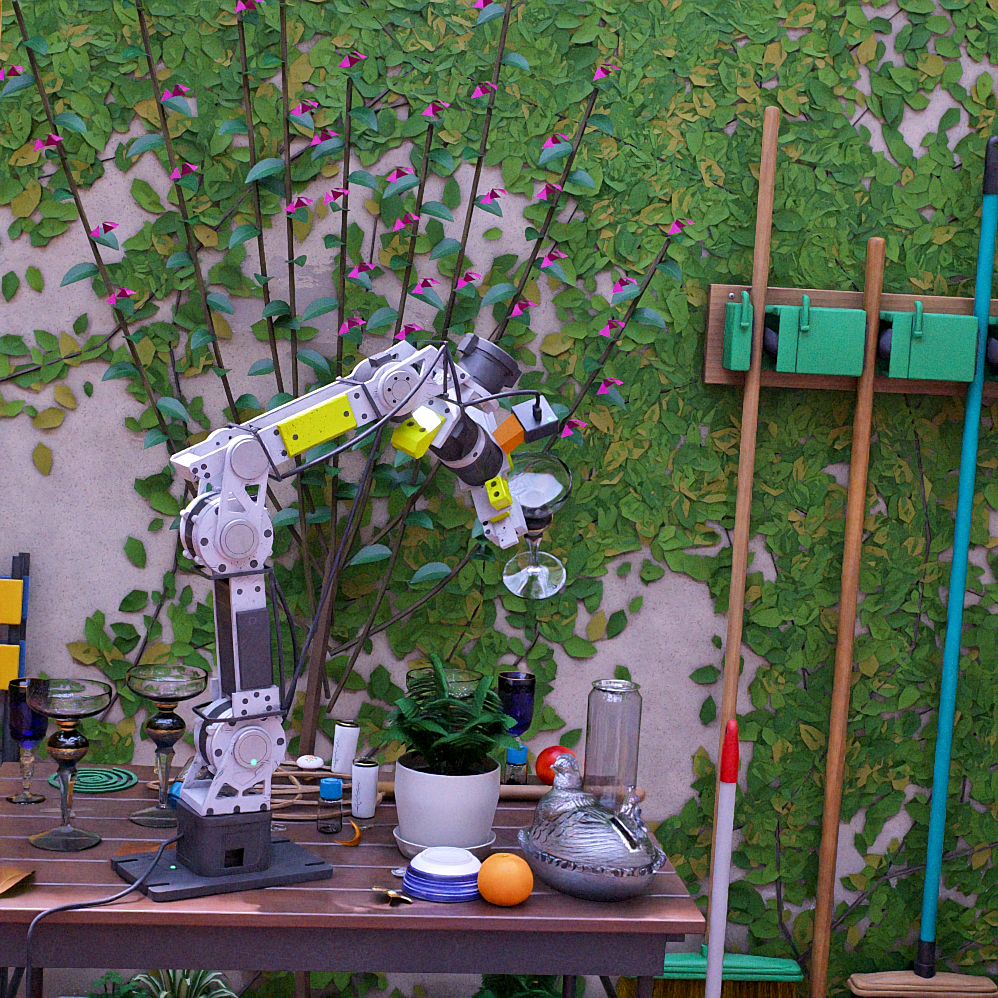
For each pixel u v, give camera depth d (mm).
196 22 2747
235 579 2118
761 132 2835
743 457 2836
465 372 2199
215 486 2151
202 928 2076
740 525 2847
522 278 2765
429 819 2246
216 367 2749
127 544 2831
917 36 2839
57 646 2847
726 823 2650
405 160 2801
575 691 2924
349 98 2703
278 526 2848
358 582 2867
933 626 2960
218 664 2186
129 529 2834
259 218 2726
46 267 2776
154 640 2858
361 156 2790
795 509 2918
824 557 2925
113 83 2752
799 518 2914
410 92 2783
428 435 2191
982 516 2939
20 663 2784
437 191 2811
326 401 2137
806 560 2924
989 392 2892
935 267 2883
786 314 2787
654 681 2933
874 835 2990
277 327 2736
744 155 2837
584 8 2790
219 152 2768
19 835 2280
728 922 2992
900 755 2976
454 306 2829
